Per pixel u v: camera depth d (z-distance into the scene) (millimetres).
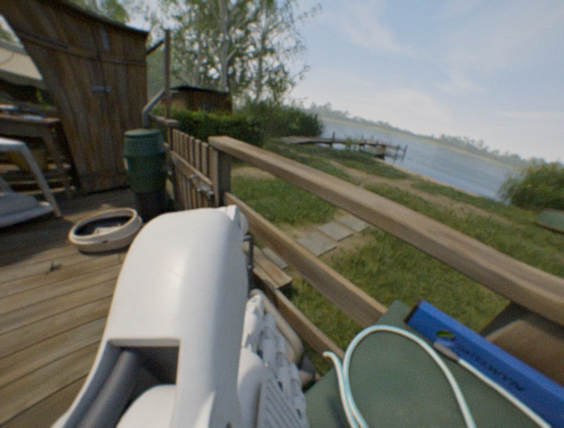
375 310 466
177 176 1628
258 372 61
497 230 4090
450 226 3802
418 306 314
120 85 1803
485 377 241
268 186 4326
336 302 562
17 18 1312
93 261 1231
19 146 1255
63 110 1584
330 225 3258
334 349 623
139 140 1425
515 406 223
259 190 4058
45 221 1507
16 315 831
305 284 1911
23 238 1286
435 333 296
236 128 5664
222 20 7743
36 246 1236
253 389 51
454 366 262
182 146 1348
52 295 940
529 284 219
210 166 1019
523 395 220
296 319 741
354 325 1625
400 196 4927
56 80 1486
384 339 309
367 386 239
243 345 75
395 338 311
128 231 1423
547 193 6353
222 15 7600
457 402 218
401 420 200
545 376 228
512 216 5517
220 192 964
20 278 1002
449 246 292
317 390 232
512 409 219
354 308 516
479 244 307
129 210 1627
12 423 577
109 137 1956
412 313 325
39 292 942
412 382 242
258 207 3449
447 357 276
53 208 1513
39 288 962
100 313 921
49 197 1469
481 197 6952
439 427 196
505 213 5710
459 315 1825
